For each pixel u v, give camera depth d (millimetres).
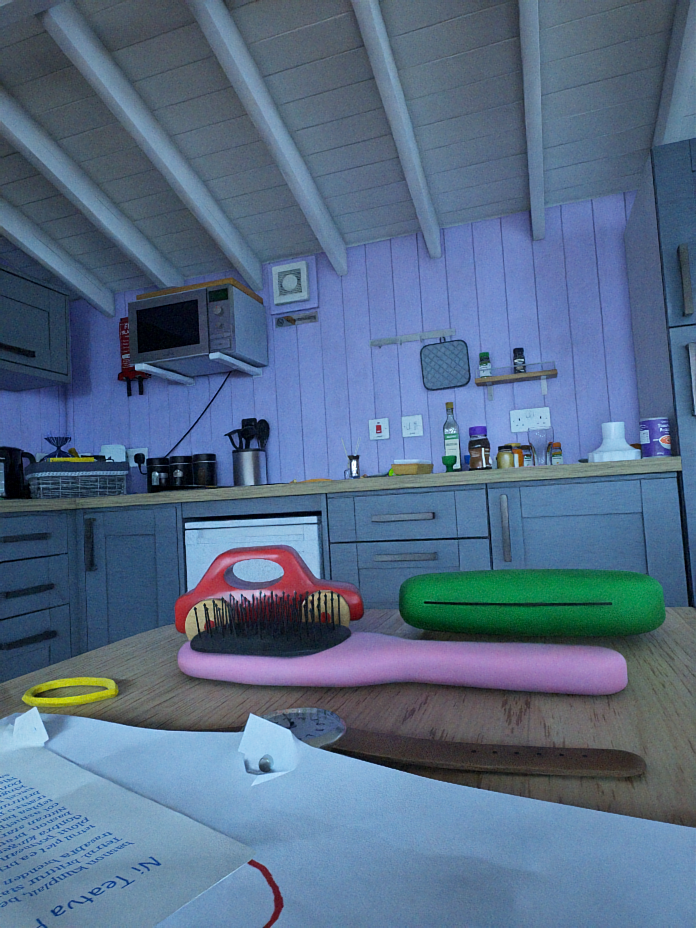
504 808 161
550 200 2260
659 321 1704
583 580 333
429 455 2396
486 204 2292
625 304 2188
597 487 1645
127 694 300
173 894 138
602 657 251
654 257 1704
